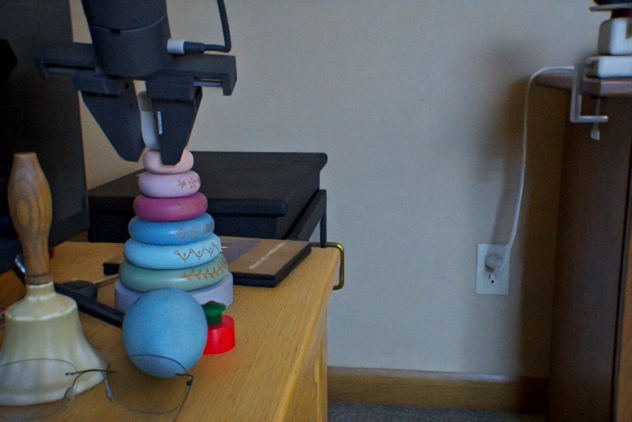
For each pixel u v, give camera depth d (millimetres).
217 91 1512
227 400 458
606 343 1099
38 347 467
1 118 519
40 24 572
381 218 1528
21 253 548
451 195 1500
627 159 1012
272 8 1462
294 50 1474
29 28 556
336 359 1611
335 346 1605
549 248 1499
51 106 589
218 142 1536
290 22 1463
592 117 1009
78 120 637
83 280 664
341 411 1577
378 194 1518
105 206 946
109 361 520
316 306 633
